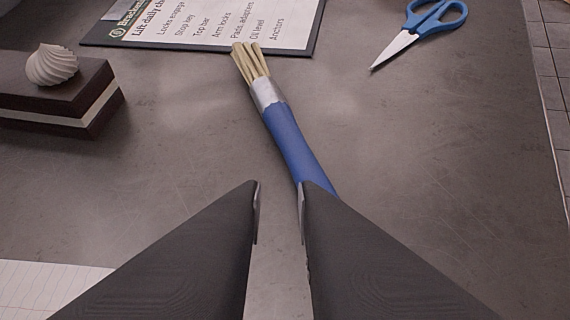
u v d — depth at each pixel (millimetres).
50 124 337
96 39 436
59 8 491
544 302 232
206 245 98
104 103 347
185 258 91
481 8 431
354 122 335
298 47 402
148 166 318
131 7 475
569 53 1732
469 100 342
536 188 282
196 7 466
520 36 395
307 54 395
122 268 87
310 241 117
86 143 339
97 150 333
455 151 308
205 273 85
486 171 294
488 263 249
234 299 86
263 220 279
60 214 294
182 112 357
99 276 259
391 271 86
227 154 321
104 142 339
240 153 321
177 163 318
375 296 76
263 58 368
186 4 472
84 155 331
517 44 387
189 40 423
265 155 318
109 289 77
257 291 247
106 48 429
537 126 319
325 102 353
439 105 341
